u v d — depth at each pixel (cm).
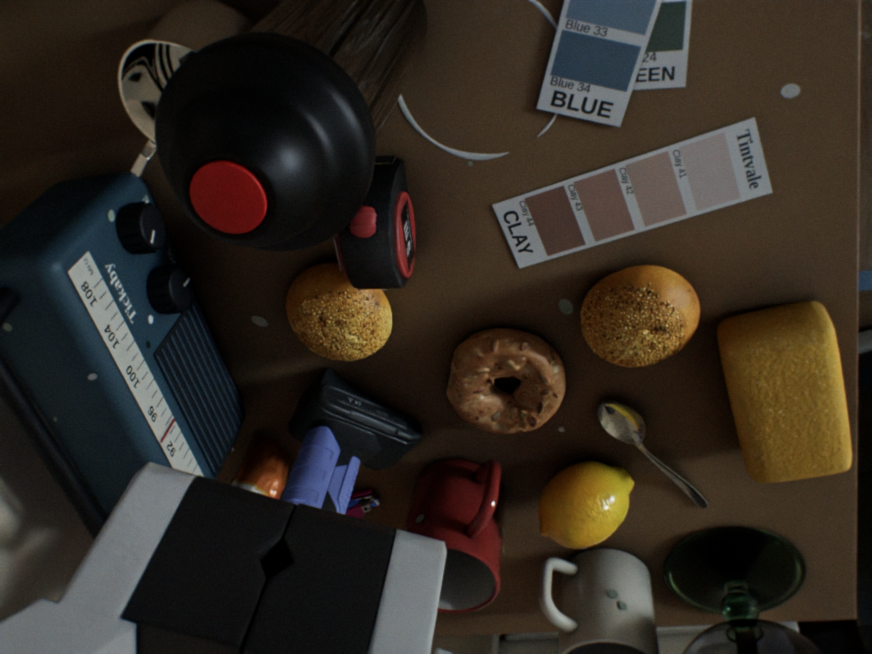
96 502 55.2
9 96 52.2
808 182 47.8
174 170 28.1
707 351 55.8
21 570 58.6
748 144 46.9
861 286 134.2
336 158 29.4
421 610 6.9
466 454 65.0
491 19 45.0
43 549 60.9
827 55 43.6
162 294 52.0
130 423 50.2
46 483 62.1
